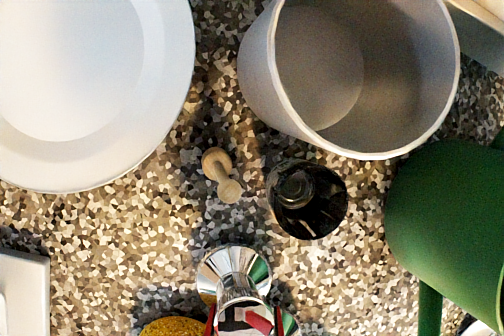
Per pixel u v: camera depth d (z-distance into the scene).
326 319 0.351
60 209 0.309
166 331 0.309
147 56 0.280
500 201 0.216
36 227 0.309
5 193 0.302
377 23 0.266
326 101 0.319
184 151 0.315
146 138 0.279
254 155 0.322
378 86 0.290
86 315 0.324
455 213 0.249
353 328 0.356
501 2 0.223
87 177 0.278
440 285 0.269
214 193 0.323
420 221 0.284
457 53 0.195
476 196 0.238
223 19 0.305
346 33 0.314
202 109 0.313
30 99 0.276
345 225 0.340
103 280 0.321
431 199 0.279
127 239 0.319
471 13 0.246
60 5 0.269
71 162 0.277
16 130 0.277
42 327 0.303
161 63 0.276
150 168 0.314
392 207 0.326
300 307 0.346
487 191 0.232
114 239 0.318
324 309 0.349
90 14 0.273
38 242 0.310
